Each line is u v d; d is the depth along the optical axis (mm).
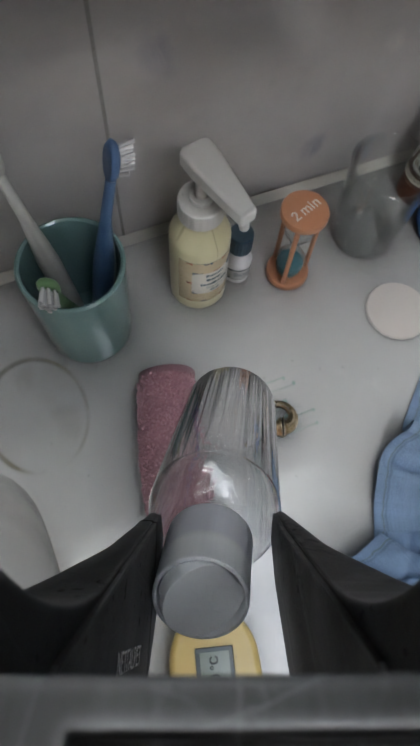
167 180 487
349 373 499
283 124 478
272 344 505
